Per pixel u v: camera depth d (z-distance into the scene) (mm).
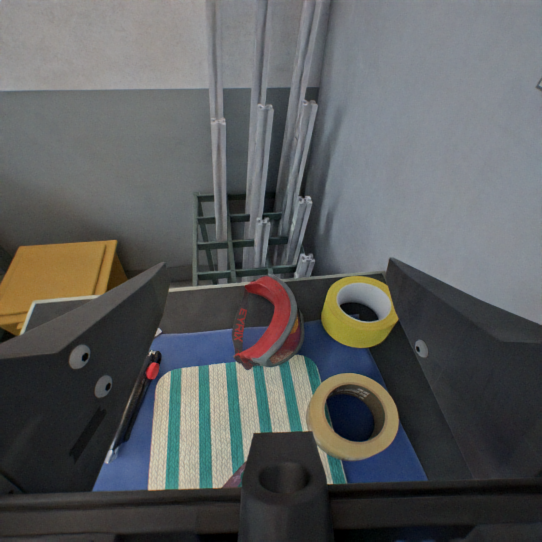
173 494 57
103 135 973
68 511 55
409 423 451
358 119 698
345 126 776
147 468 403
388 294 522
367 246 721
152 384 470
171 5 752
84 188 1110
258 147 771
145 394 461
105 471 399
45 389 70
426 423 452
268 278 535
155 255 1434
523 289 337
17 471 63
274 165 1143
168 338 518
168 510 55
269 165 1140
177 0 746
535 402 66
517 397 70
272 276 534
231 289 588
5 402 61
